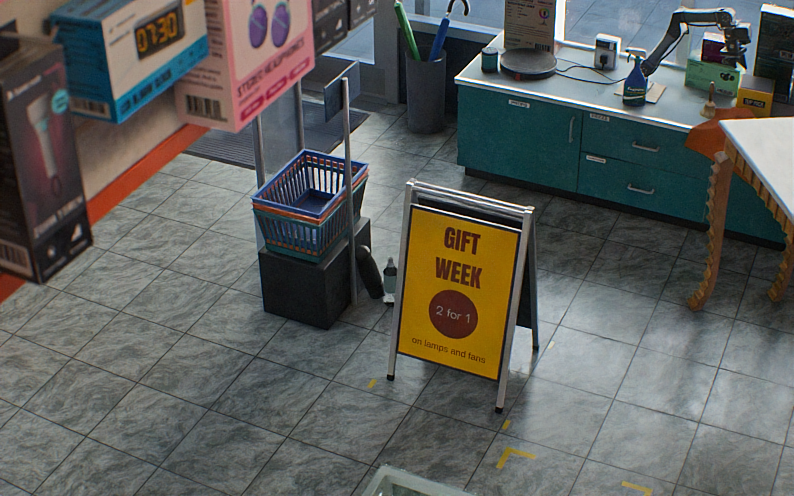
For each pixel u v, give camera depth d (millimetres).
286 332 4347
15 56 897
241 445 3824
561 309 4456
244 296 4542
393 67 5831
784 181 3602
